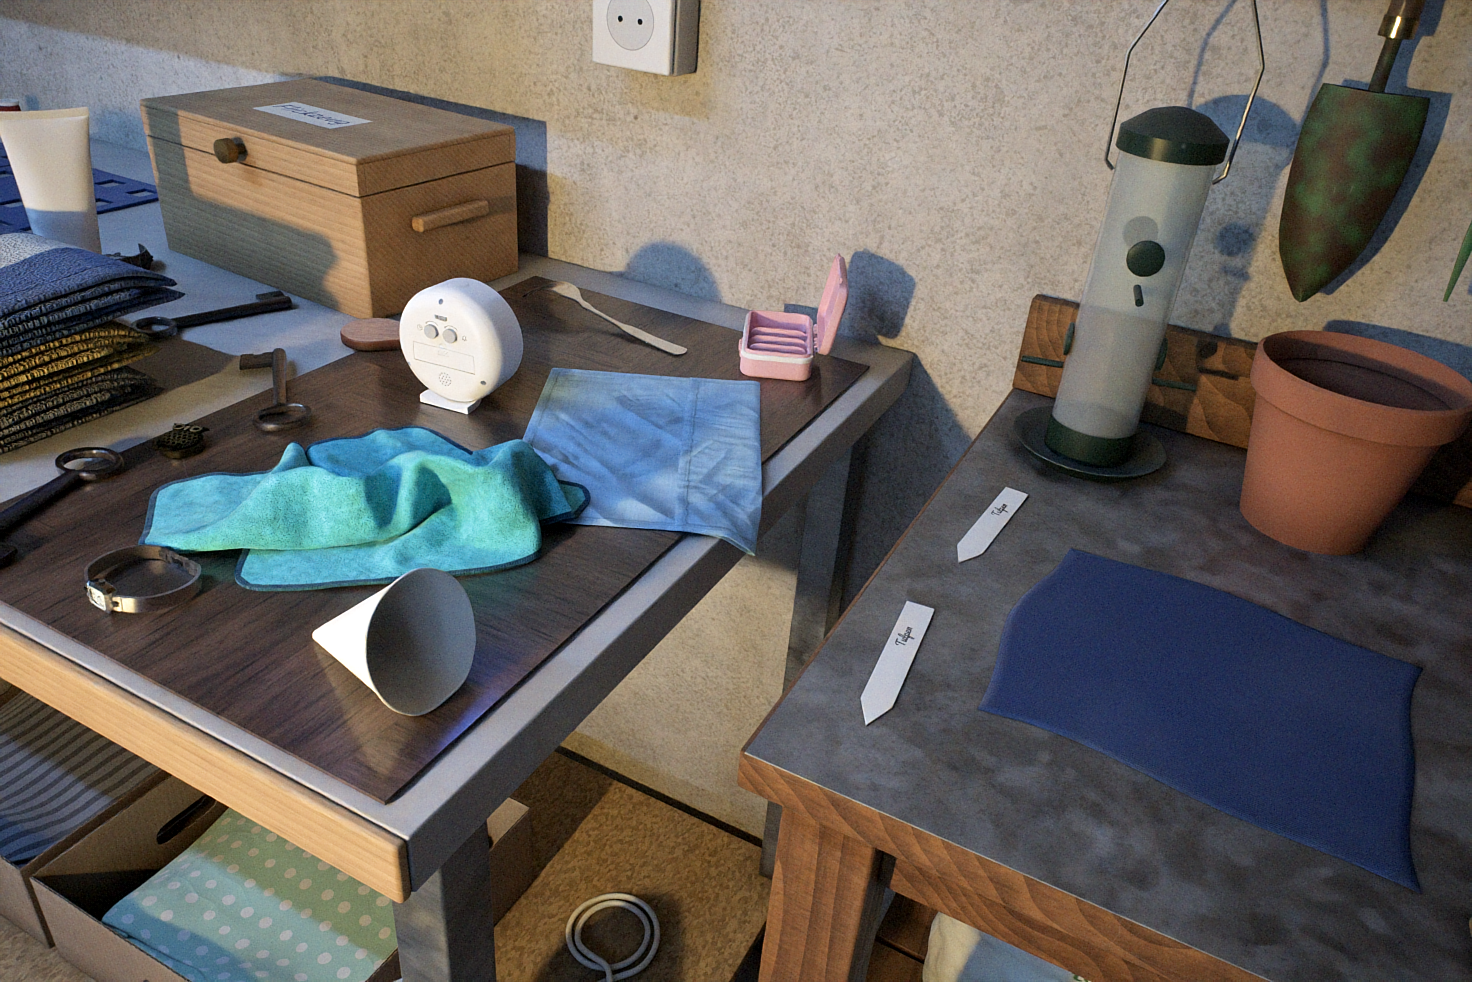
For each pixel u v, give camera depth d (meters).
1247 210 0.833
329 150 0.911
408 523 0.660
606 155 1.083
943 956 1.017
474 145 1.007
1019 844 0.500
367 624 0.508
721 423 0.840
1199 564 0.727
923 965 1.193
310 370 0.877
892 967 1.187
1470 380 0.812
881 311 1.014
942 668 0.608
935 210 0.949
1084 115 0.859
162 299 0.789
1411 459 0.698
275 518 0.638
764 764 0.536
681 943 1.249
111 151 1.392
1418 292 0.803
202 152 1.001
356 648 0.518
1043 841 0.503
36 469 0.714
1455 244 0.779
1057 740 0.564
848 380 0.938
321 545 0.649
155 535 0.645
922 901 0.582
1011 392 0.954
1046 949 0.555
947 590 0.676
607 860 1.344
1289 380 0.703
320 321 0.966
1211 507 0.797
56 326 0.721
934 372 1.016
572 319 1.010
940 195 0.941
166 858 1.269
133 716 0.534
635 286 1.110
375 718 0.533
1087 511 0.777
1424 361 0.753
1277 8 0.769
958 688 0.594
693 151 1.035
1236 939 0.463
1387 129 0.729
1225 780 0.547
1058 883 0.482
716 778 1.410
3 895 1.173
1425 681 0.633
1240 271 0.854
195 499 0.687
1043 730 0.570
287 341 0.923
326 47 1.192
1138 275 0.750
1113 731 0.572
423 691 0.551
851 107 0.944
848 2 0.907
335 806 0.487
